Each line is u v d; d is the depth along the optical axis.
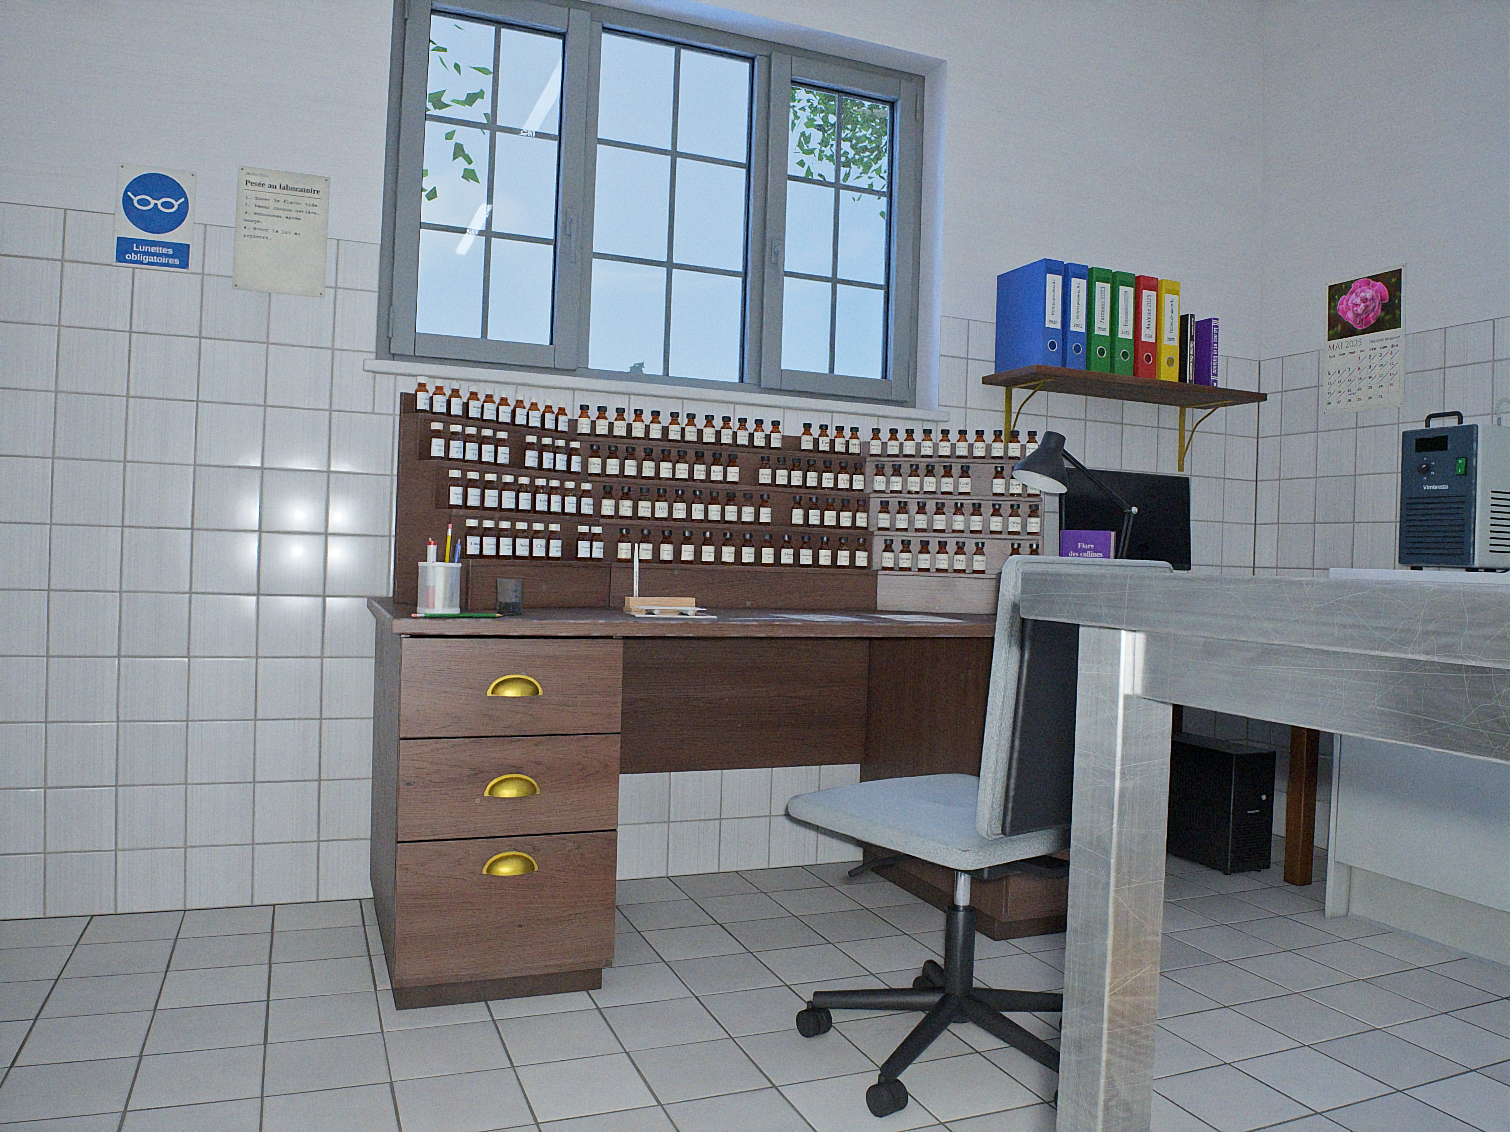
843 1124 1.700
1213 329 3.462
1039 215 3.437
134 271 2.495
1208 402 3.537
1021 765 1.626
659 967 2.339
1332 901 2.771
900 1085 1.739
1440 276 3.164
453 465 2.408
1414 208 3.244
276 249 2.607
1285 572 3.671
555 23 2.956
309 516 2.649
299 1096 1.711
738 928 2.606
